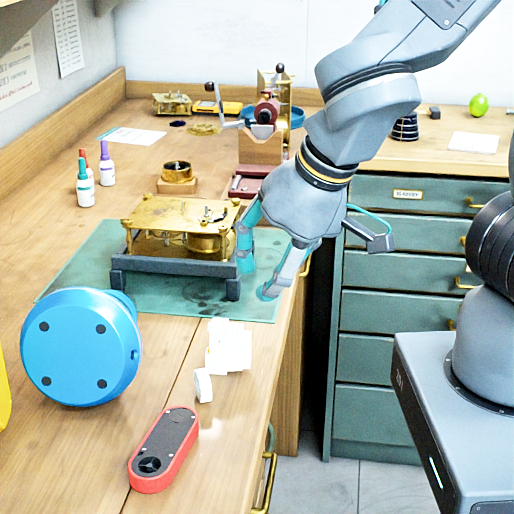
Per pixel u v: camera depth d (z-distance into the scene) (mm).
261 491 1145
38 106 1591
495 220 806
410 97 602
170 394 877
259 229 1293
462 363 863
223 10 1965
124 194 1442
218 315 1033
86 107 1799
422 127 1785
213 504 721
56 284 1111
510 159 783
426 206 1644
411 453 2017
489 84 1951
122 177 1526
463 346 862
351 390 1914
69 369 816
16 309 1050
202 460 776
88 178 1370
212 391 882
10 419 834
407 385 916
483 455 772
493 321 833
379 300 1775
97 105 1873
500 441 791
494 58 1918
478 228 820
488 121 1833
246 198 1318
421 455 862
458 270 1706
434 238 1678
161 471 732
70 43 1732
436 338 971
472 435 800
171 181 1440
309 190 686
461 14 601
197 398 869
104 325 803
